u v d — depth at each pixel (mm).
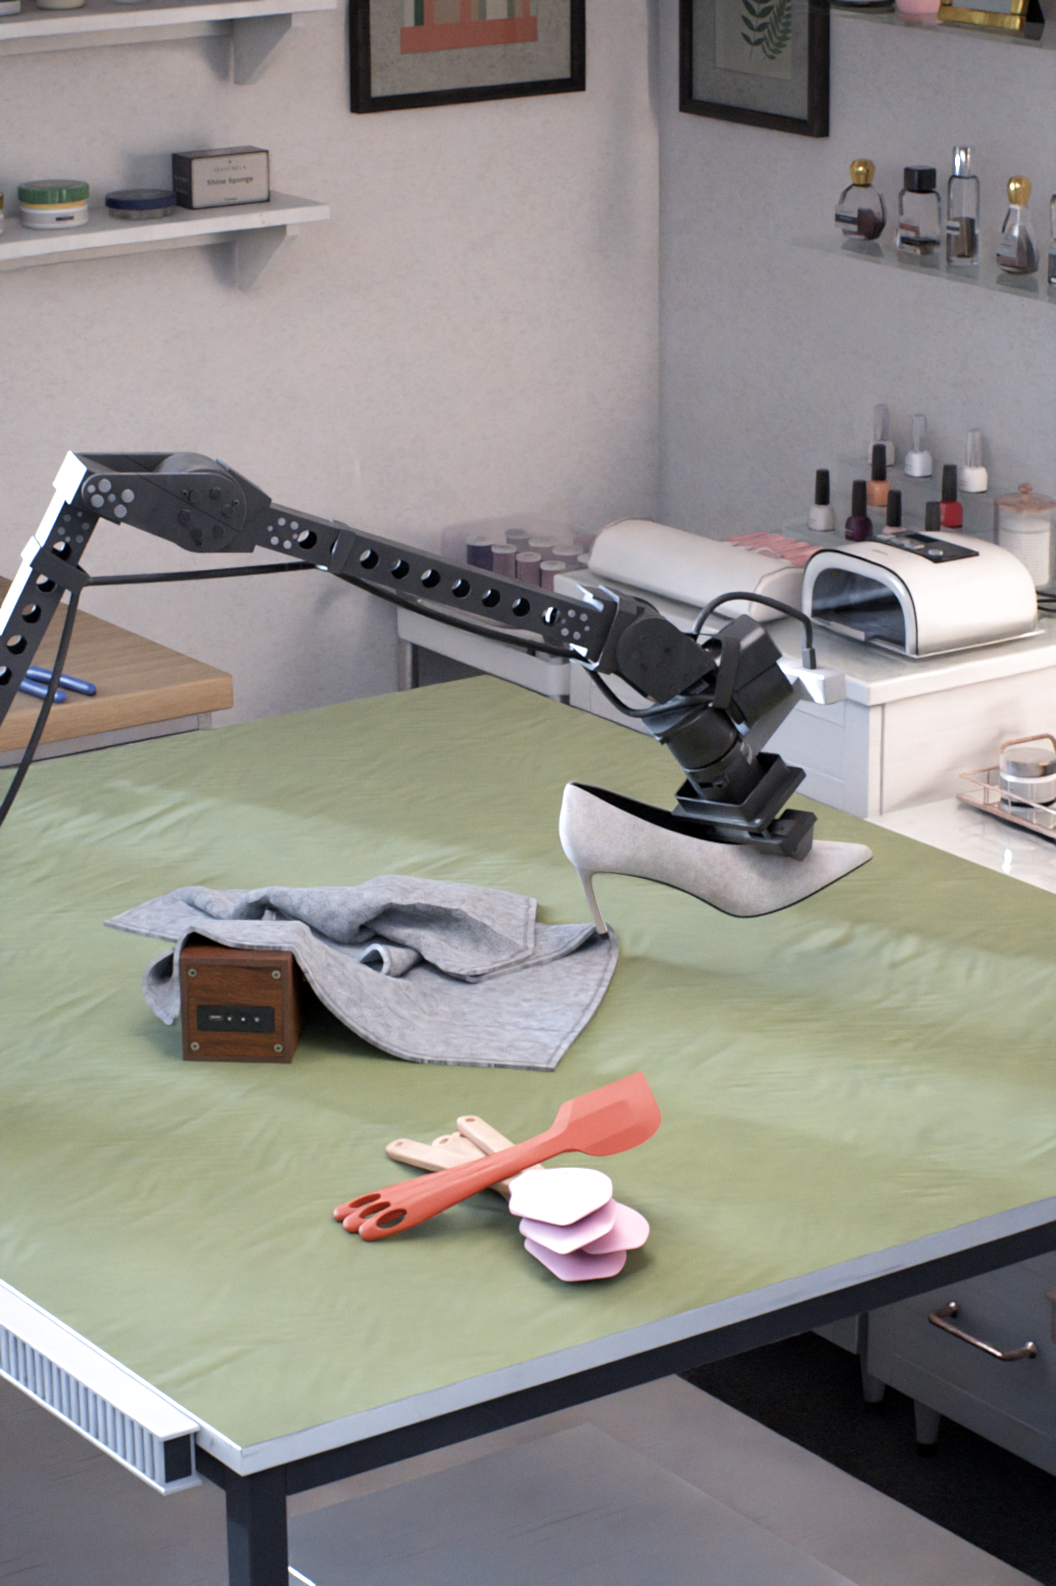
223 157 4823
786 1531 3972
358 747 4191
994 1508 4500
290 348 5058
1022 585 4521
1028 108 4706
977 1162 3137
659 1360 2892
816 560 4565
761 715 3408
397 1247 2991
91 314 4886
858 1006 3464
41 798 4032
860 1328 4636
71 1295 2912
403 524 5219
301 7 4740
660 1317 2873
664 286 5350
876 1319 4564
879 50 4907
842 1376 4827
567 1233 2914
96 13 4603
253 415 5051
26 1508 4023
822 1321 2977
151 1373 2789
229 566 5084
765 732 3448
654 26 5256
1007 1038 3389
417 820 3959
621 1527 3453
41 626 3207
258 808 3998
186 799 4027
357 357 5118
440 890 3646
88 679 4401
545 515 5344
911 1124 3212
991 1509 4498
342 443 5136
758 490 5260
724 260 5234
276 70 4950
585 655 3351
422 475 5218
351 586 5196
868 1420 4714
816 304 5095
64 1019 3444
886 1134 3192
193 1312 2884
